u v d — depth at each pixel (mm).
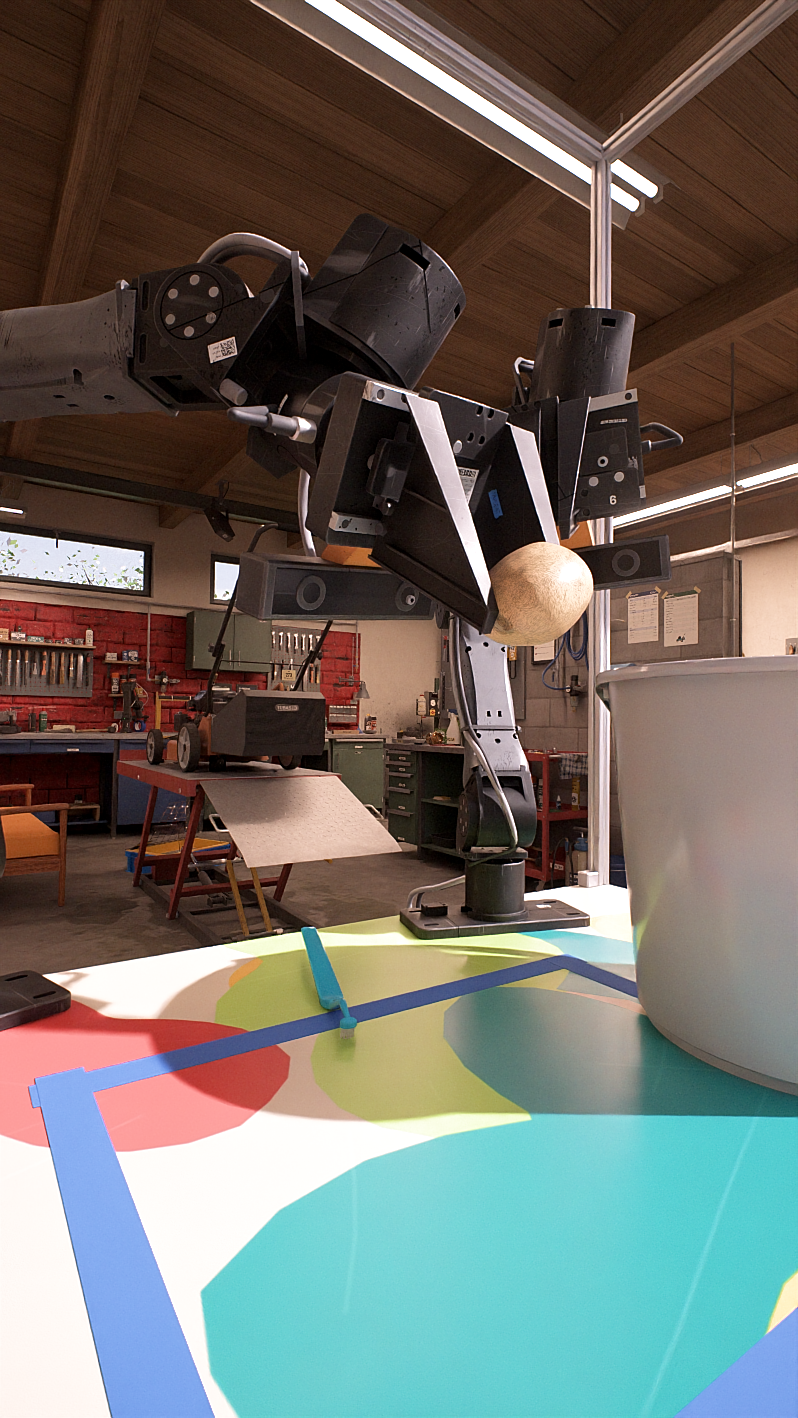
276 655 7305
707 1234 277
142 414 4675
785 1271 259
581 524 461
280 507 6663
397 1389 211
